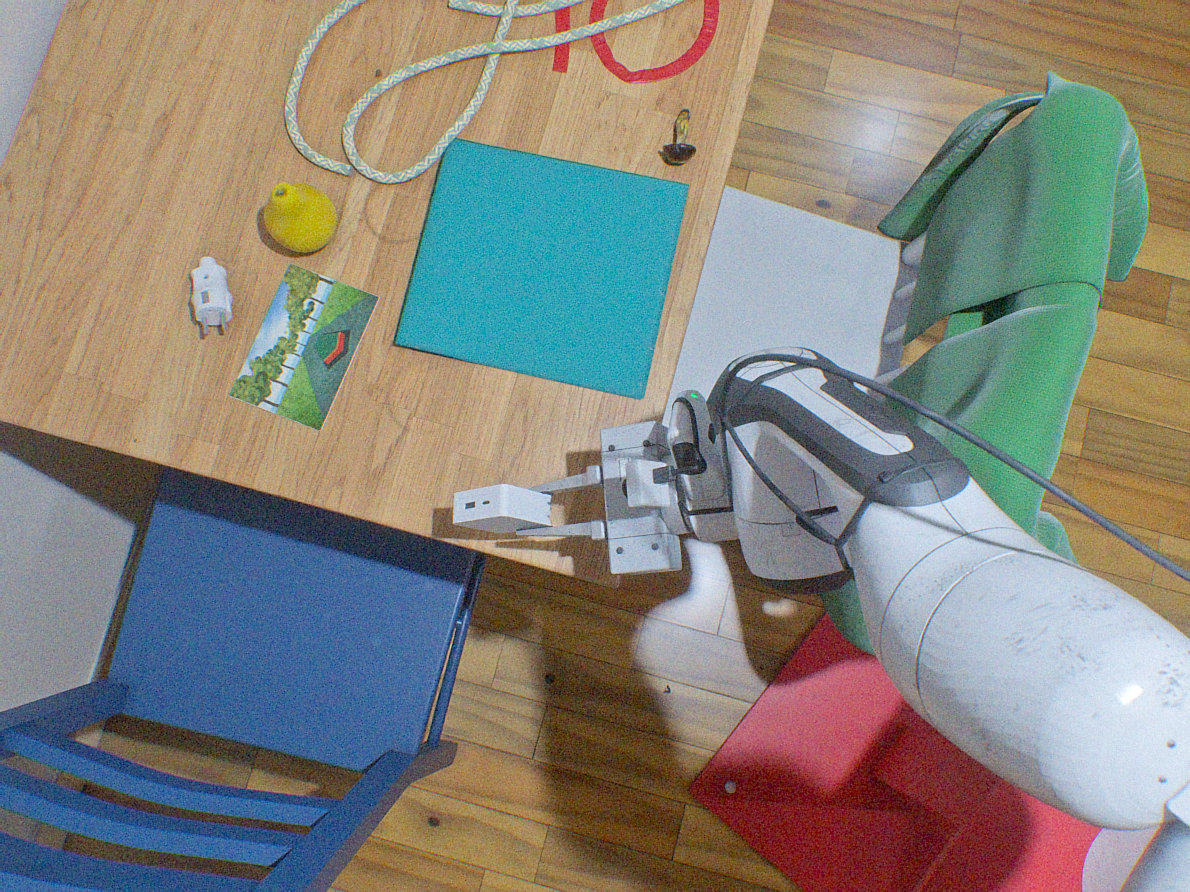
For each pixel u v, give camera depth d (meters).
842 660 1.711
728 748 1.687
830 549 0.728
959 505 0.551
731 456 0.737
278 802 1.013
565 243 1.064
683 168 1.088
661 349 1.054
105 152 1.092
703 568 1.750
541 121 1.097
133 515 1.638
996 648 0.463
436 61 1.097
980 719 0.466
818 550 0.727
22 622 1.403
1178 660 0.424
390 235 1.075
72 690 1.197
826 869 1.654
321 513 1.311
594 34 1.114
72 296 1.064
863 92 1.901
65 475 1.412
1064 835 0.946
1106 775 0.419
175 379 1.049
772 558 0.740
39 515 1.375
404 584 1.295
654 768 1.693
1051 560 0.500
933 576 0.521
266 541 1.305
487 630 1.732
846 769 1.681
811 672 1.708
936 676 0.495
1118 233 1.073
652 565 0.867
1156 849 0.441
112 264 1.070
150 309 1.062
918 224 1.314
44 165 1.089
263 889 0.796
